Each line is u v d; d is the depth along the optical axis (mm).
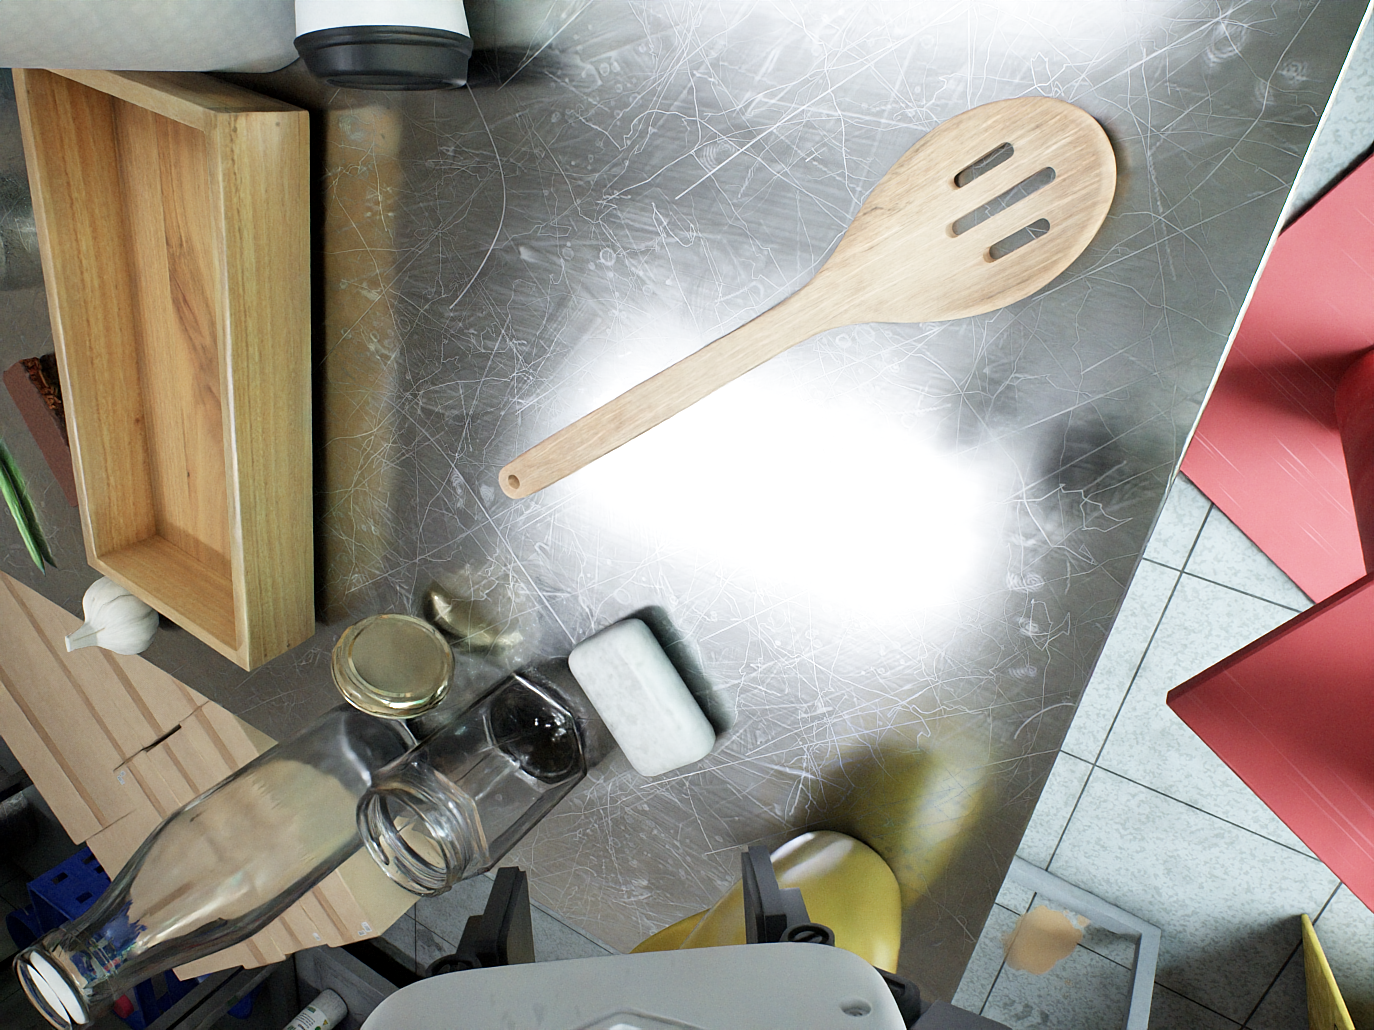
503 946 220
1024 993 1439
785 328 347
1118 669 1179
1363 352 924
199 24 374
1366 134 873
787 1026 161
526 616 494
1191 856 1222
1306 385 958
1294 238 919
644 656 438
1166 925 1276
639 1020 164
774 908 223
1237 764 482
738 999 169
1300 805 474
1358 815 462
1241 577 1068
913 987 202
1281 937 1201
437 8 345
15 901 3038
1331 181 898
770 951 184
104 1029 2727
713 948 186
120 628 656
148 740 1478
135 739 1500
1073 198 283
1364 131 873
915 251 319
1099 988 1367
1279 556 1029
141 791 1557
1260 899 1197
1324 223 903
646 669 437
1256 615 1075
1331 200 894
